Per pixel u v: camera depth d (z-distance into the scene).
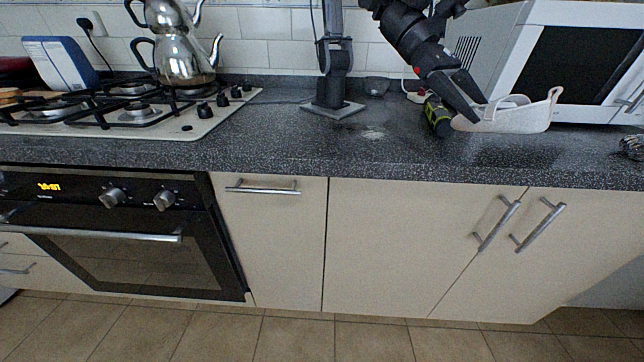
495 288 0.676
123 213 0.493
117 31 0.806
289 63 0.841
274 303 0.828
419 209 0.490
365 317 0.942
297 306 0.833
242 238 0.592
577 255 0.558
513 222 0.498
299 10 0.740
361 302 0.782
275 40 0.798
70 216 0.511
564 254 0.558
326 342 0.862
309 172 0.396
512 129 0.246
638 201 0.442
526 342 0.871
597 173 0.363
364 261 0.625
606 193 0.434
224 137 0.450
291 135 0.466
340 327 0.908
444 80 0.268
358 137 0.464
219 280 0.657
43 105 0.514
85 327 0.883
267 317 0.934
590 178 0.370
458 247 0.563
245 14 0.755
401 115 0.601
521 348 0.854
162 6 0.562
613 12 0.409
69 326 0.884
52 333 0.861
